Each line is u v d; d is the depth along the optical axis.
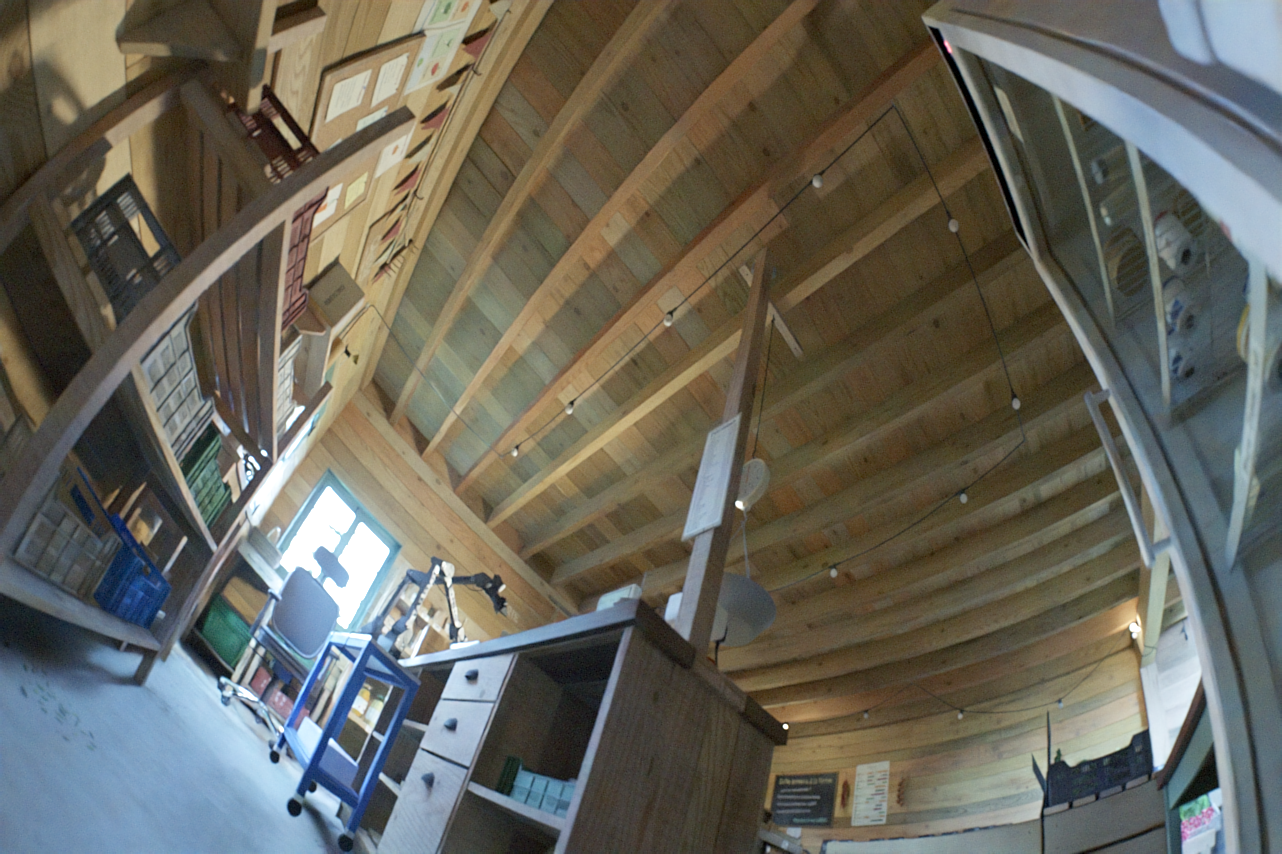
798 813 5.080
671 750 0.917
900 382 2.651
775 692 5.434
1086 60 0.305
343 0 0.859
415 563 4.206
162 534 1.343
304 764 1.405
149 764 0.558
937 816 3.750
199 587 1.614
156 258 0.503
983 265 1.928
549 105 2.359
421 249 3.206
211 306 0.993
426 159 2.245
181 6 0.404
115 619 0.651
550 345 3.405
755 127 2.123
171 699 1.071
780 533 3.562
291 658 2.283
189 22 0.420
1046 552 2.839
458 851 0.981
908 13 1.539
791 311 2.654
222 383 1.270
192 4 0.423
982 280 1.931
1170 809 0.598
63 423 0.295
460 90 1.996
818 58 1.822
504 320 3.403
